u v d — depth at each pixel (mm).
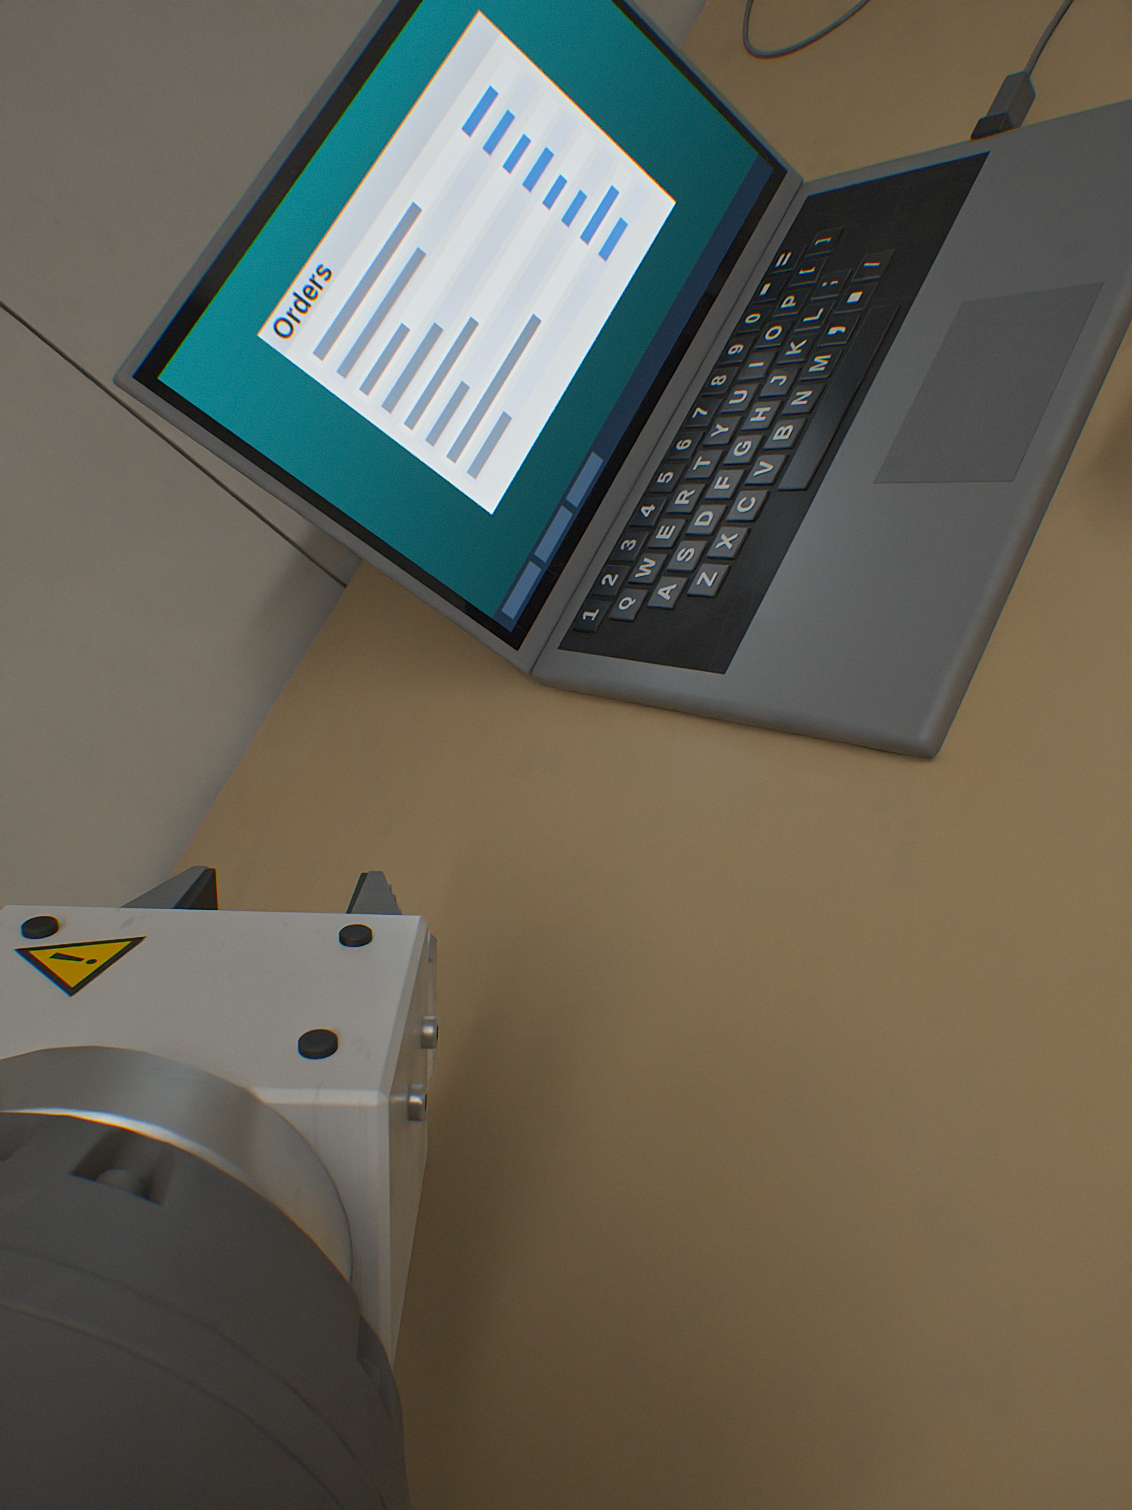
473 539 540
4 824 645
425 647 655
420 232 529
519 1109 440
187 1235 115
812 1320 333
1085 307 452
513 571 550
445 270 534
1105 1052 321
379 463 519
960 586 419
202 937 205
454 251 537
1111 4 569
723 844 445
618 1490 342
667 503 556
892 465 473
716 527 523
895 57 671
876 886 394
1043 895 356
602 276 573
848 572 458
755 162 617
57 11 600
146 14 630
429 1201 444
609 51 576
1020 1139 323
